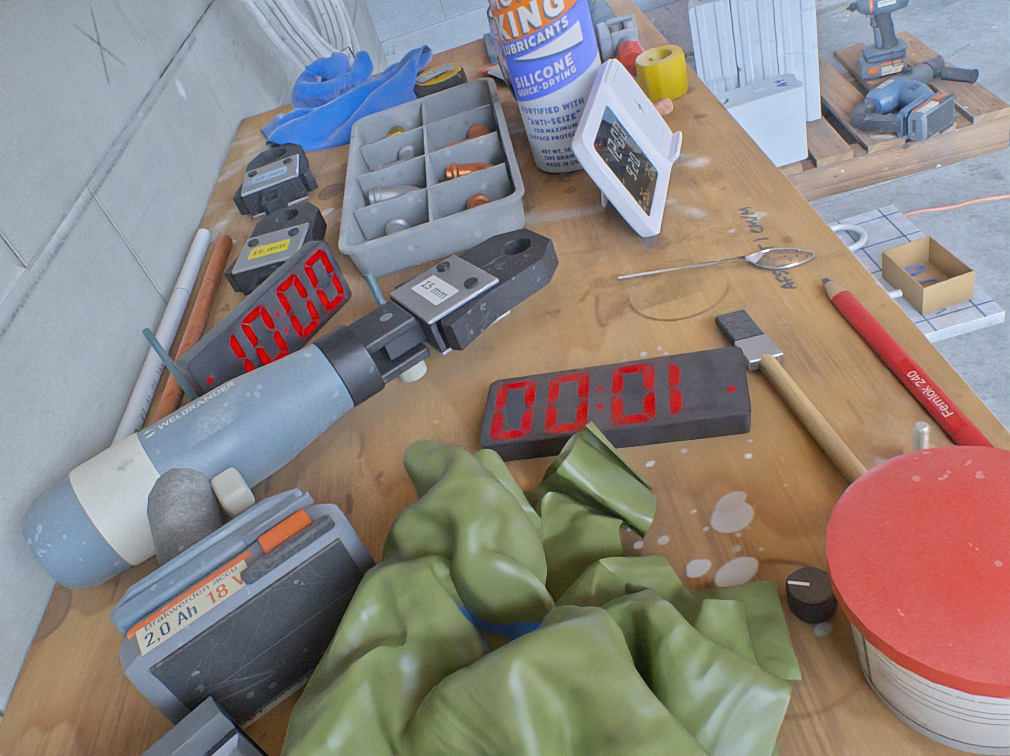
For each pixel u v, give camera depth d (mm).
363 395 565
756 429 473
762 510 430
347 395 556
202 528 461
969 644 277
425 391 588
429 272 615
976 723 299
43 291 632
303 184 901
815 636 371
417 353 581
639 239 657
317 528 388
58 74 746
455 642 338
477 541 353
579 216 712
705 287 586
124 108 855
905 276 1729
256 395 530
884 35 2295
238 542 407
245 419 522
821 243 586
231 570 391
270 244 773
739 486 446
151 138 896
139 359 739
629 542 438
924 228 1975
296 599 395
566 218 715
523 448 499
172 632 370
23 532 494
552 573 422
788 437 461
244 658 392
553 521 427
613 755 279
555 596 417
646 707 272
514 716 281
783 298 553
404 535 390
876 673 326
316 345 565
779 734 343
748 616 378
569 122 742
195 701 386
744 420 463
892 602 295
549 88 722
